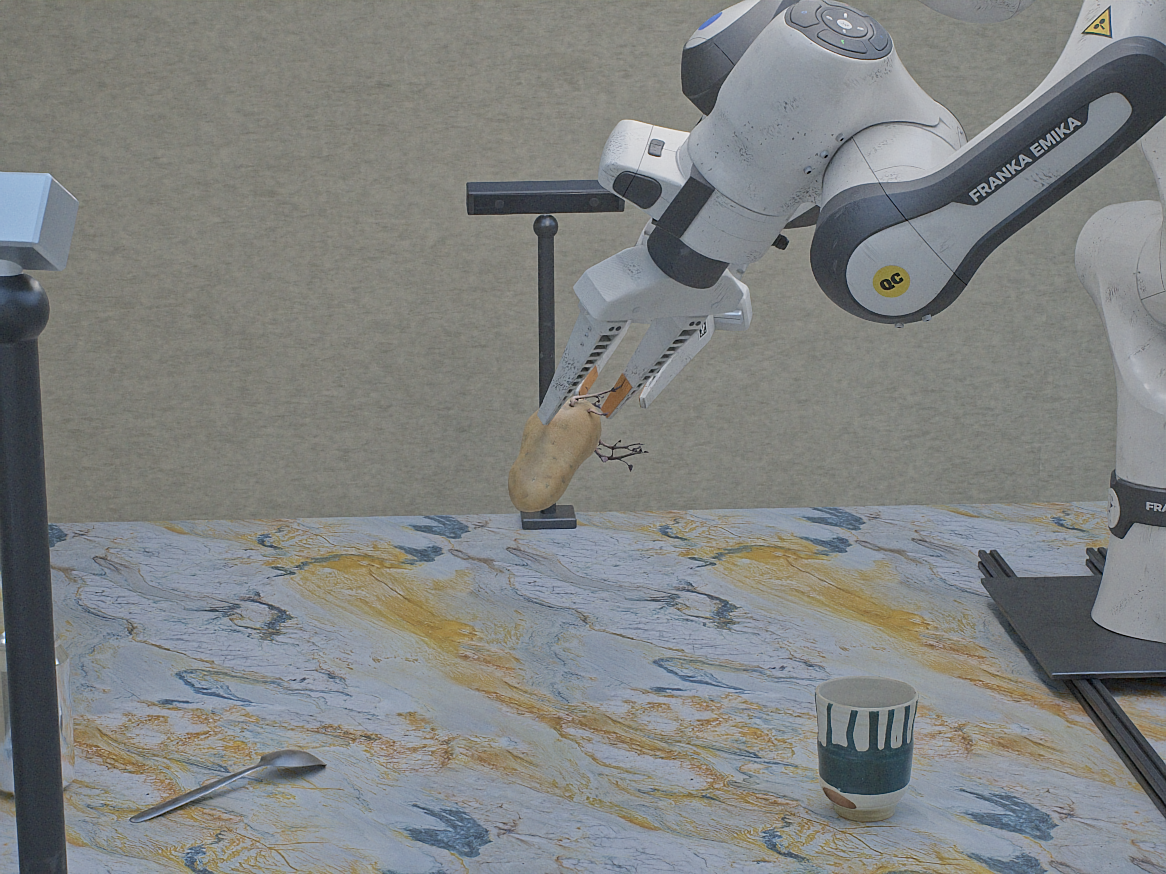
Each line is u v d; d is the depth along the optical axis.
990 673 2.330
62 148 3.194
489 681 2.315
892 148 1.634
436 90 3.223
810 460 3.386
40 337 3.247
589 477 3.361
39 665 0.942
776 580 2.618
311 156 3.227
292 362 3.286
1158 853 1.924
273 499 3.326
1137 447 2.326
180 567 2.674
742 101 1.648
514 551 2.727
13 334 0.909
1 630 2.468
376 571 2.656
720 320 1.976
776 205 1.683
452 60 3.216
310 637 2.443
